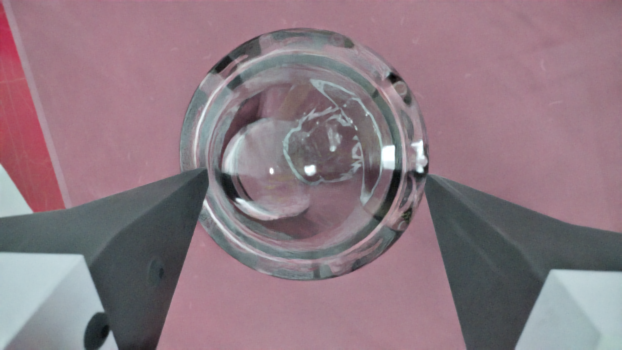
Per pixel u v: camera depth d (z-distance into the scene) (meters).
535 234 0.068
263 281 0.213
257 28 0.195
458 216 0.089
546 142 0.179
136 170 0.217
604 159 0.175
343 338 0.209
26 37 0.218
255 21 0.195
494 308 0.070
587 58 0.171
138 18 0.205
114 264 0.064
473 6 0.176
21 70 0.315
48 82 0.220
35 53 0.219
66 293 0.052
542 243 0.064
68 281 0.052
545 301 0.055
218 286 0.218
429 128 0.187
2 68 0.298
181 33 0.202
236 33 0.197
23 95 0.311
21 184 0.292
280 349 0.216
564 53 0.173
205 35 0.200
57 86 0.219
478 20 0.177
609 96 0.172
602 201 0.178
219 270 0.217
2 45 0.303
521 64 0.176
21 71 0.314
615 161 0.175
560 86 0.175
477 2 0.176
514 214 0.079
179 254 0.094
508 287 0.065
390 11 0.183
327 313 0.209
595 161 0.176
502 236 0.068
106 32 0.210
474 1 0.176
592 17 0.169
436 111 0.185
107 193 0.223
